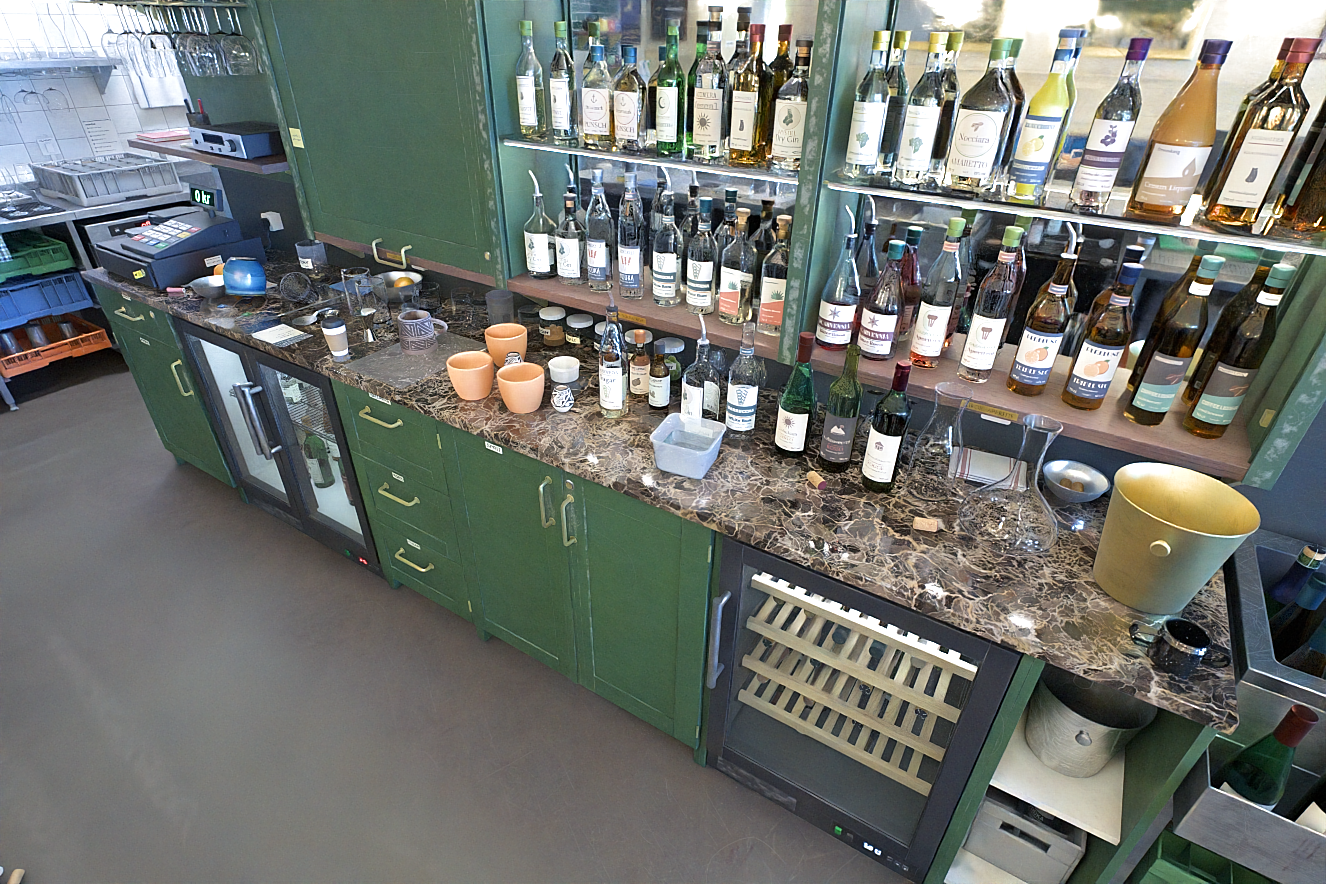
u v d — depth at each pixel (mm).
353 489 2290
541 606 1979
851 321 1596
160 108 4201
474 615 2218
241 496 2913
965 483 1541
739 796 1864
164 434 3024
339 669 2197
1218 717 1034
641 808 1830
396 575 2396
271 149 2363
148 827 1764
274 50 2113
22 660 2204
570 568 1808
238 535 2746
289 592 2483
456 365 1845
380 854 1718
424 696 2117
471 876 1678
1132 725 1368
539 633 2055
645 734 2019
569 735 2012
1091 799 1365
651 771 1921
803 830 1789
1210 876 1561
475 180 1911
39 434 3361
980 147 1296
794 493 1496
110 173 3777
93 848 1717
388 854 1718
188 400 2705
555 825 1788
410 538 2221
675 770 1925
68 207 3558
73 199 3598
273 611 2403
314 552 2669
